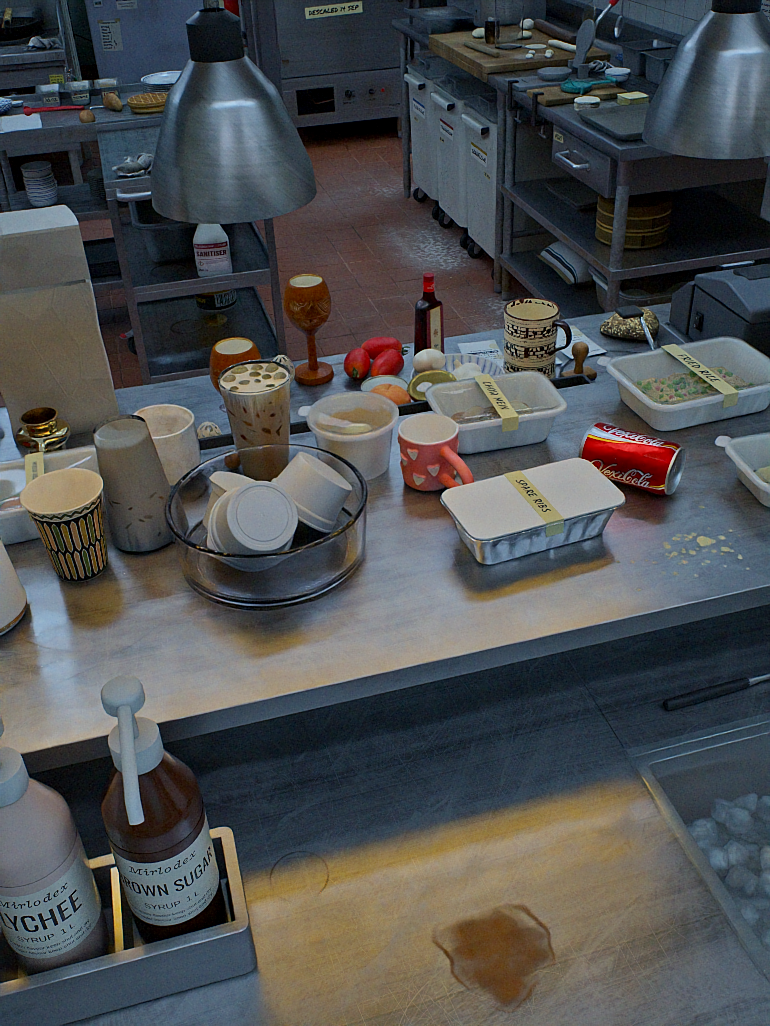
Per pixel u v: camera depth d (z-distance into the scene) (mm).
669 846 1008
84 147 6386
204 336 3691
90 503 1091
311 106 6694
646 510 1225
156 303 3959
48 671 1030
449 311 4280
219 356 1538
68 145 5440
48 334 1617
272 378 1230
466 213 4745
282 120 906
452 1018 872
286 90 6164
